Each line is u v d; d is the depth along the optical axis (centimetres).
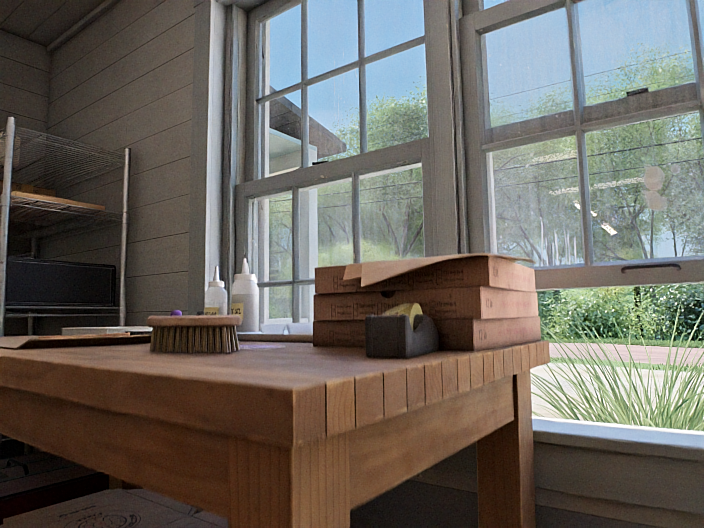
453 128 123.3
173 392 47.1
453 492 110.9
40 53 257.5
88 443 63.7
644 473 87.8
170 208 183.9
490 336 77.6
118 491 140.5
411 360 60.1
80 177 229.9
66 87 247.3
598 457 92.5
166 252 183.4
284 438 38.3
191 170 174.6
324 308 89.5
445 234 121.8
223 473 47.8
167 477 53.1
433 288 77.9
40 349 88.8
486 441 92.8
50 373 63.2
